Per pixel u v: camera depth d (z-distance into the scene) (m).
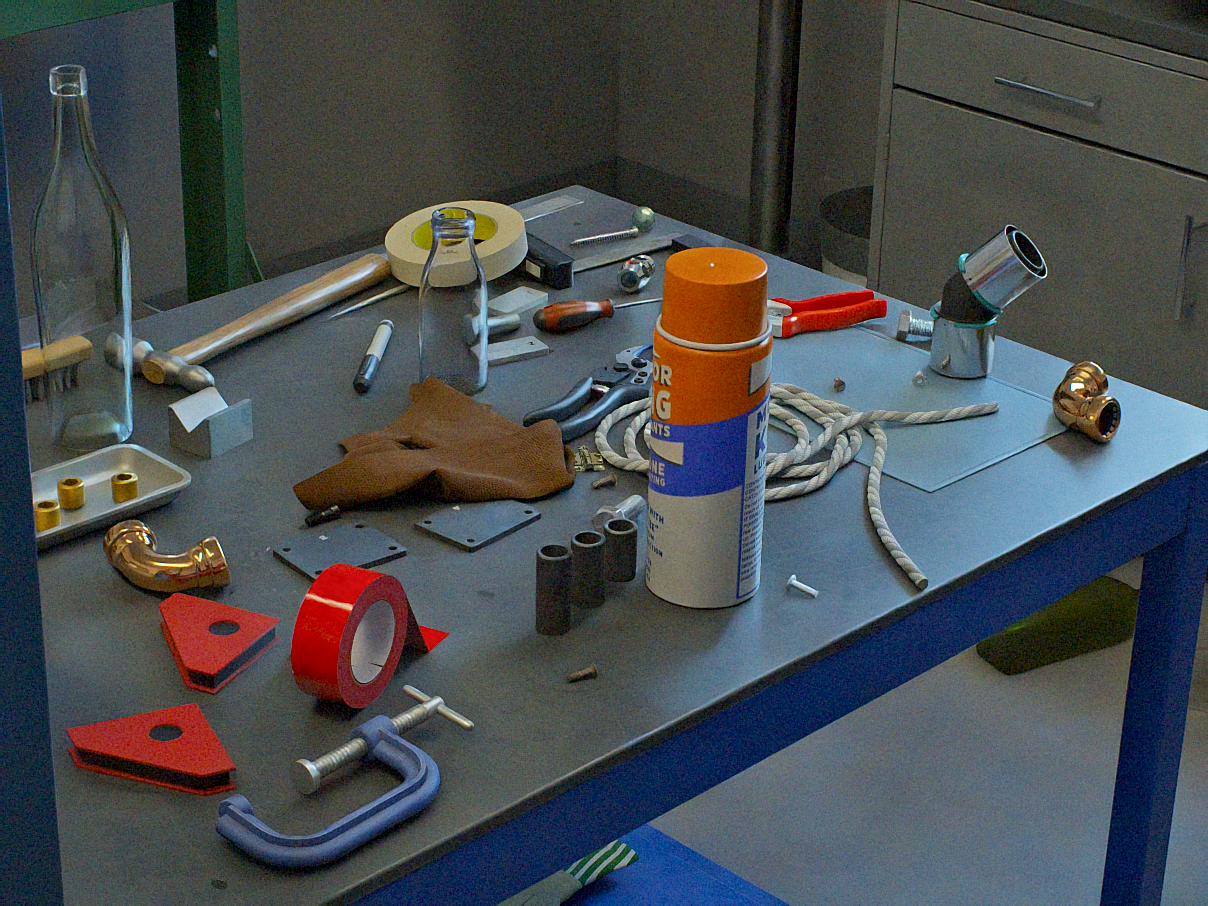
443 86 4.703
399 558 1.906
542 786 1.633
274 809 1.602
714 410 1.779
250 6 4.329
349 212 4.637
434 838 1.577
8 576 1.278
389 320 2.318
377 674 1.718
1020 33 3.657
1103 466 2.077
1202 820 3.182
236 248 4.030
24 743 1.320
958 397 2.190
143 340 2.263
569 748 1.674
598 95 5.002
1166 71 3.503
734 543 1.828
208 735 1.648
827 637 1.814
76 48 4.108
